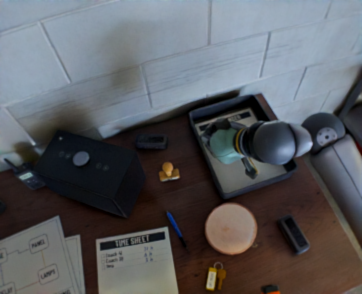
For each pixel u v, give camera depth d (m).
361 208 0.422
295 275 0.729
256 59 0.911
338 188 0.436
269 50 0.892
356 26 0.915
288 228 0.767
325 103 1.304
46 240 0.816
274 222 0.809
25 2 0.541
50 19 0.593
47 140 0.919
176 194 0.873
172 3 0.657
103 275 0.759
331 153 0.425
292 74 1.037
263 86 1.043
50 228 0.835
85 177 0.728
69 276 0.759
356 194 0.422
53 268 0.772
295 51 0.934
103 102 0.857
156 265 0.767
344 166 0.422
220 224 0.804
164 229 0.816
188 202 0.857
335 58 1.042
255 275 0.738
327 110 1.370
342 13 0.845
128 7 0.630
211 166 0.848
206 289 0.728
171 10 0.672
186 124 1.006
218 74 0.915
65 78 0.737
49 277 0.759
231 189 0.863
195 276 0.747
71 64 0.707
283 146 0.443
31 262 0.784
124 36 0.691
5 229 0.841
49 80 0.724
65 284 0.747
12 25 0.570
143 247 0.793
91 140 0.787
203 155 0.938
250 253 0.769
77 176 0.730
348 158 0.420
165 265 0.765
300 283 0.718
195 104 1.008
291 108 1.240
